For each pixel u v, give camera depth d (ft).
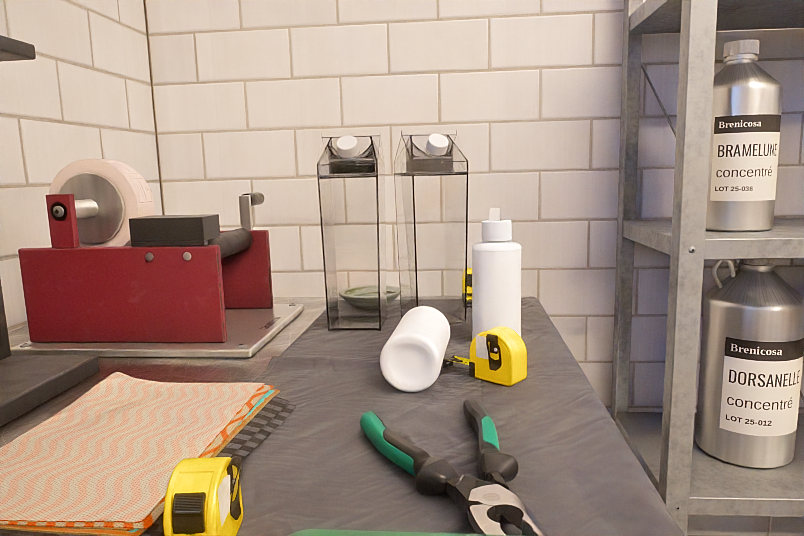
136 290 2.289
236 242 2.608
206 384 1.802
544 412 1.637
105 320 2.322
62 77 3.126
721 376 3.258
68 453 1.356
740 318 3.140
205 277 2.254
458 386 1.854
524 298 3.070
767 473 3.176
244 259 2.843
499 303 2.190
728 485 3.070
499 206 3.969
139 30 3.899
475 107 3.877
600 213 3.916
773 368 3.112
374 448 1.441
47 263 2.304
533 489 1.239
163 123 4.083
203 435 1.429
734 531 4.197
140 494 1.166
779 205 3.804
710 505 2.967
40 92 2.958
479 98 3.865
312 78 3.945
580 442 1.446
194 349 2.227
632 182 3.791
